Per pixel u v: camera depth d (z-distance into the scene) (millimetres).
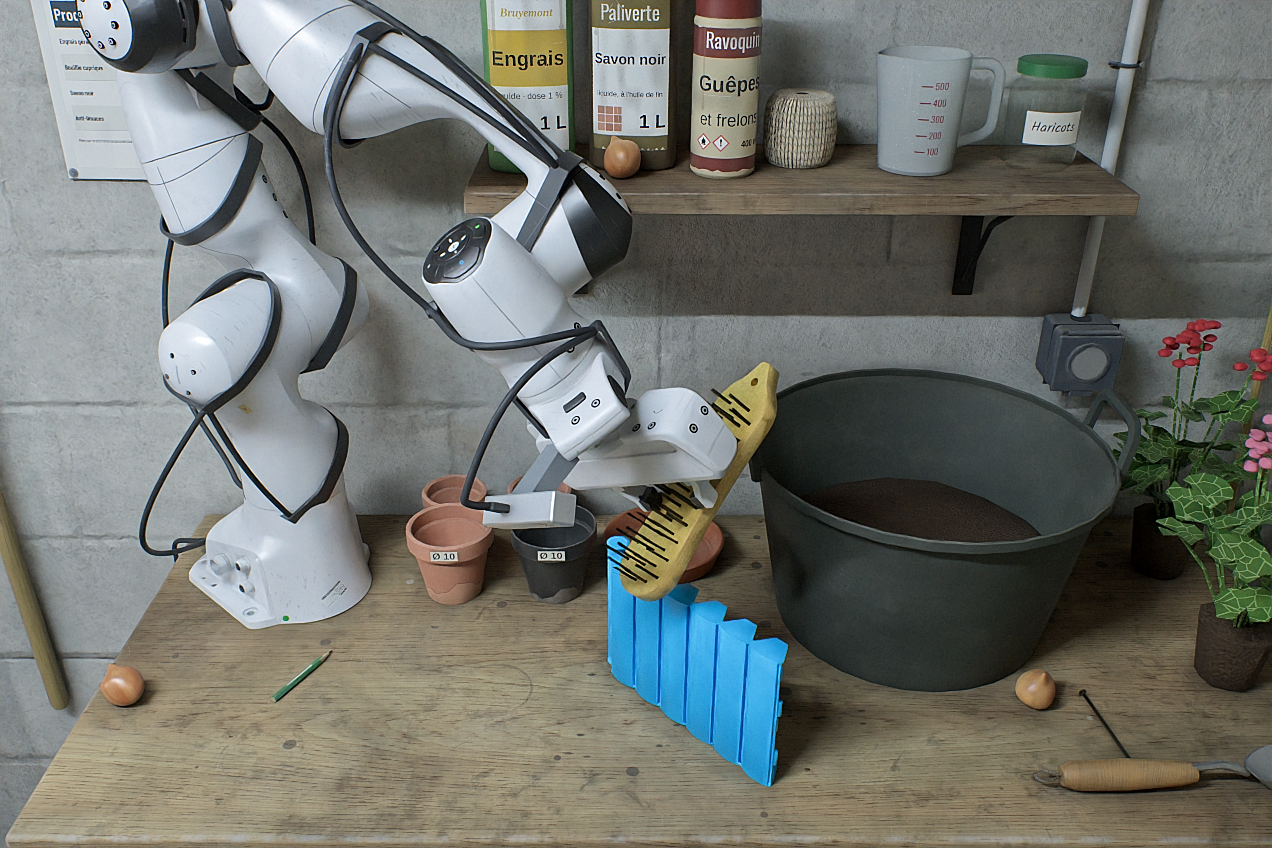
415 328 1383
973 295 1365
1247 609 1098
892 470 1424
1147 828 1029
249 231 1128
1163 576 1362
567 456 901
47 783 1074
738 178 1146
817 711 1165
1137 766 1057
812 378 1415
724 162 1131
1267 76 1246
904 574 1099
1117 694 1189
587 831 1024
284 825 1029
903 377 1395
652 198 1100
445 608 1317
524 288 883
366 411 1436
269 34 950
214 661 1232
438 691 1190
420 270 1350
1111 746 1121
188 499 1496
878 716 1158
